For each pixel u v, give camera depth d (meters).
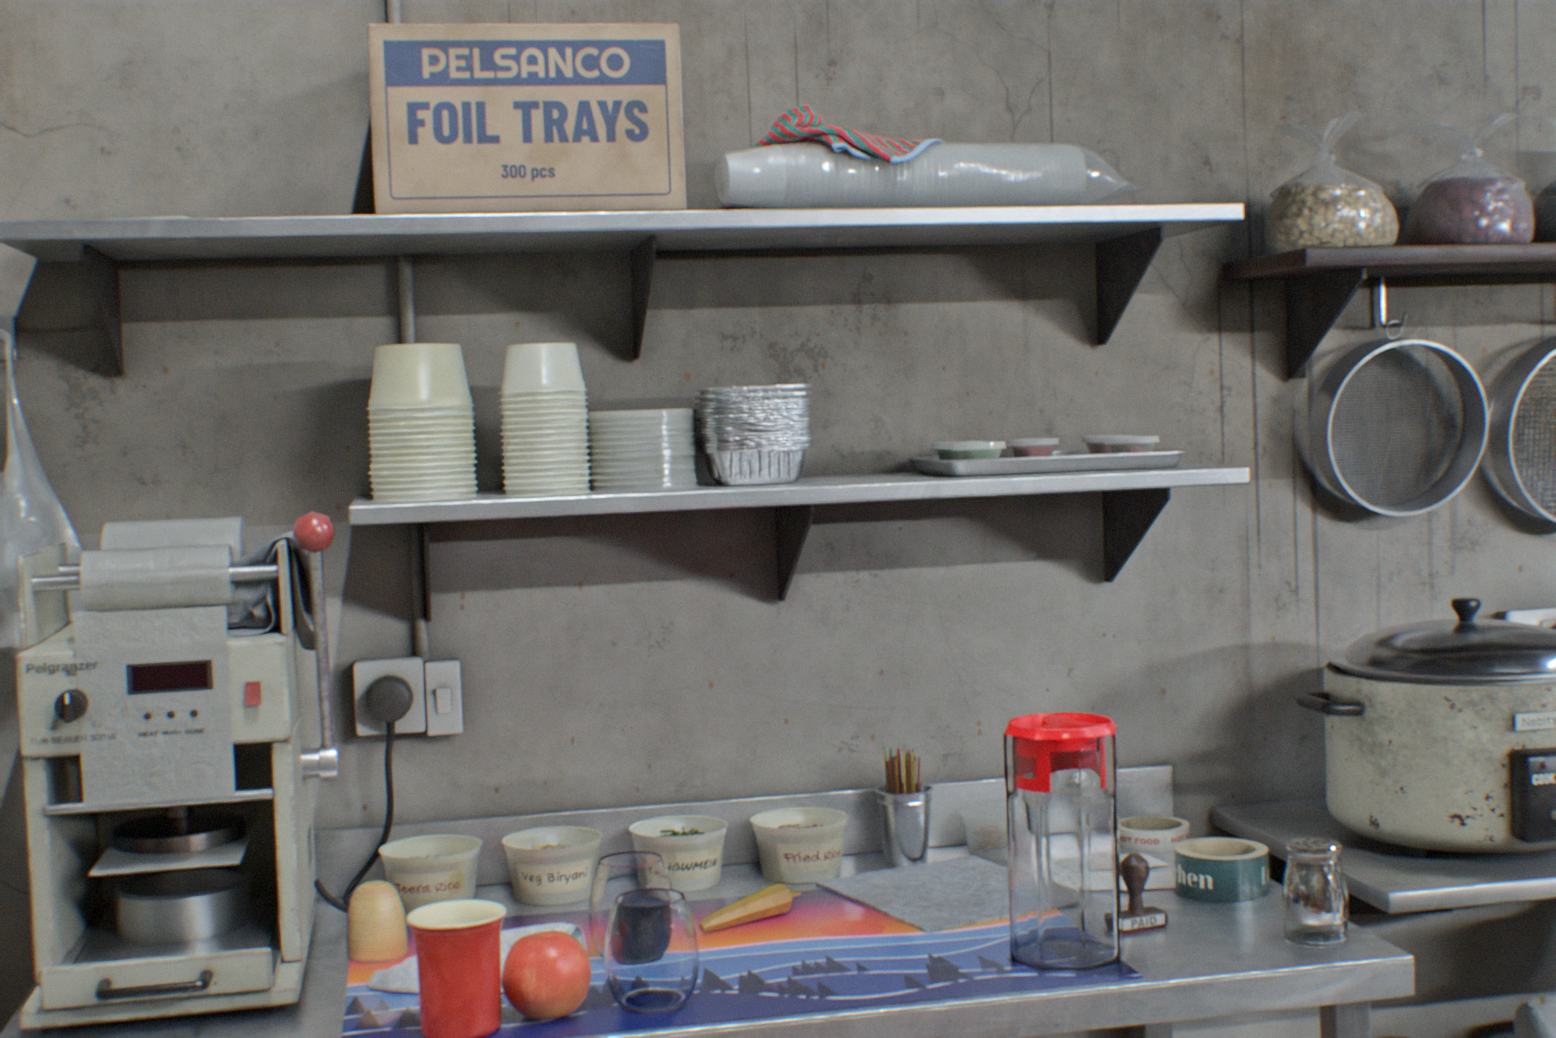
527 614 2.314
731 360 2.353
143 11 2.198
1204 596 2.492
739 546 2.364
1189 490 2.482
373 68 2.012
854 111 2.373
